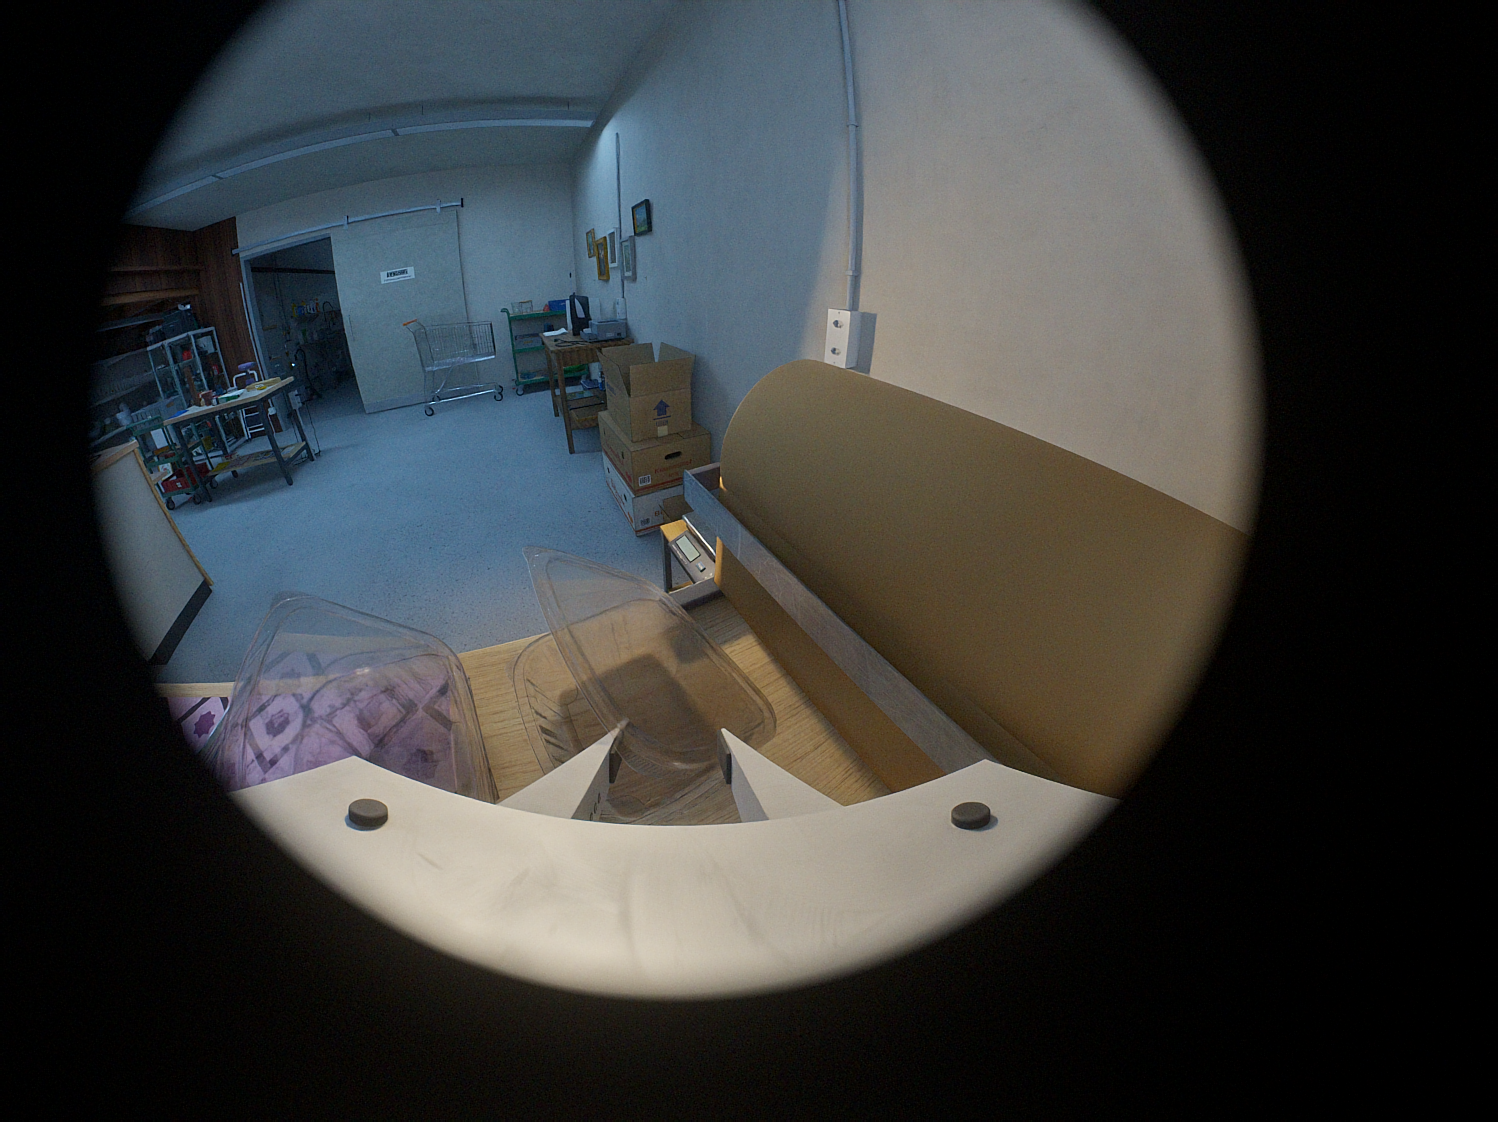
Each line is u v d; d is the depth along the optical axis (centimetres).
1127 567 6.6
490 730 22.4
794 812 5.6
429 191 303.6
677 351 174.0
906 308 72.2
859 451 17.8
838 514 17.6
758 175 104.9
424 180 296.3
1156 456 29.1
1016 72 32.2
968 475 13.2
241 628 81.9
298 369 395.1
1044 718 6.9
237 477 196.8
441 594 128.7
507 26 112.5
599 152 252.9
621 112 196.6
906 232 66.7
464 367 384.6
